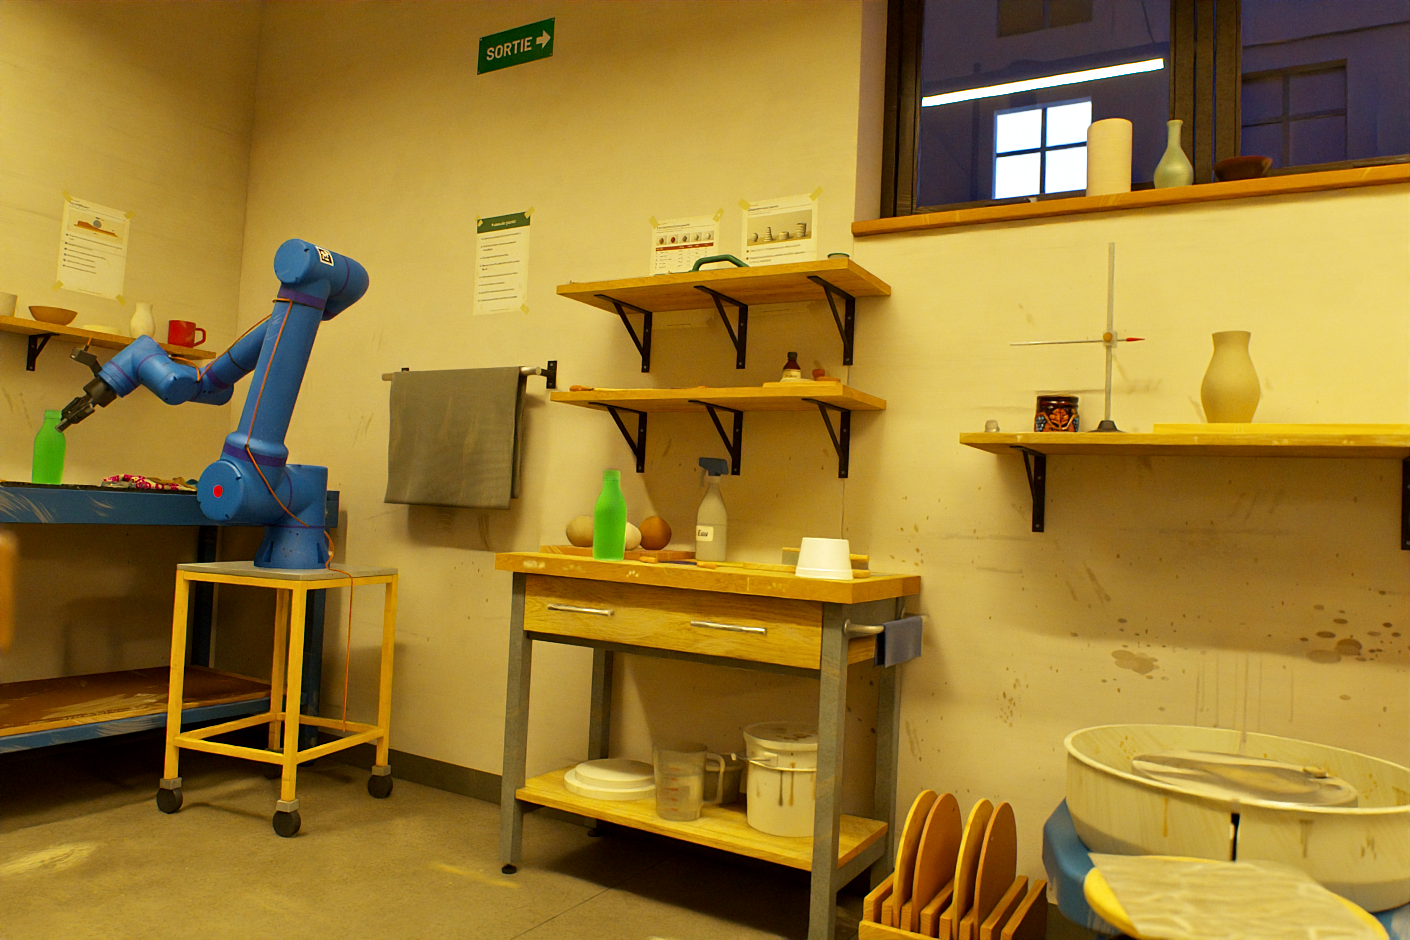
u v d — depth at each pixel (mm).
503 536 2843
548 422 2784
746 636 1988
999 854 1817
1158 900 1048
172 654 2568
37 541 2976
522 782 2294
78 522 2447
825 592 1875
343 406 3230
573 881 2246
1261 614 1865
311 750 2511
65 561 3049
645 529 2418
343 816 2612
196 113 3393
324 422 3273
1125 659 1983
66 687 2826
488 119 2978
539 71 2885
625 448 2643
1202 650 1913
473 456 2798
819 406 2186
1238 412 1746
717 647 2021
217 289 3482
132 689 2856
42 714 2481
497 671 2823
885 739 2173
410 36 3181
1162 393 1979
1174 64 2177
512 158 2917
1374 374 1794
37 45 2934
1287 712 1832
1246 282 1913
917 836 1848
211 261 3459
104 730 2520
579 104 2800
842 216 2363
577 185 2784
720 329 2516
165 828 2434
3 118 2860
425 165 3105
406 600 3027
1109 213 2052
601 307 2589
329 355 3282
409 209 3129
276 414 2483
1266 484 1875
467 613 2895
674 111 2631
